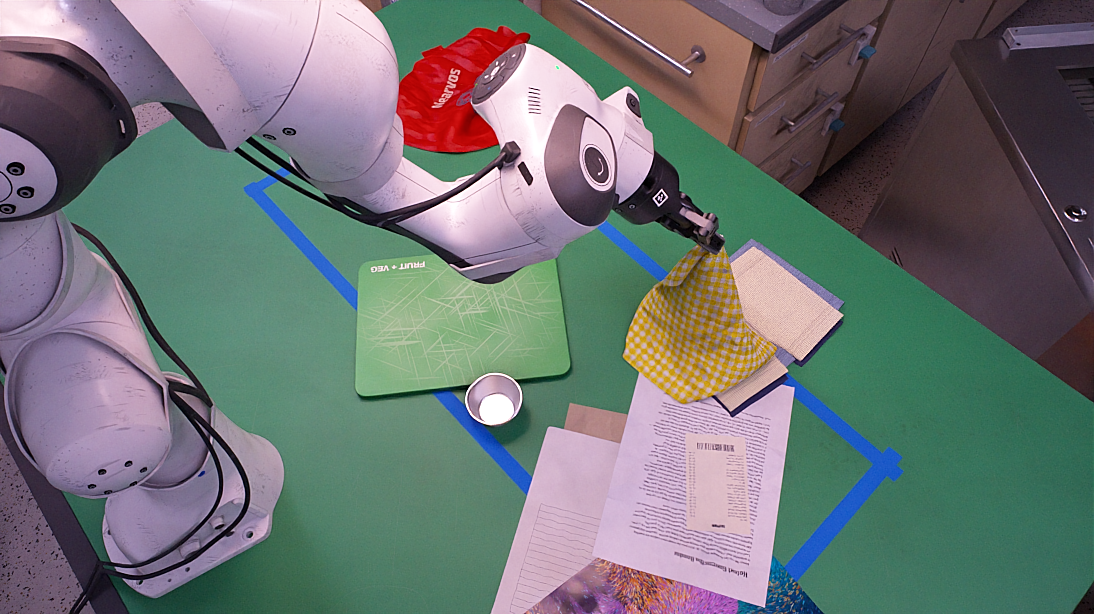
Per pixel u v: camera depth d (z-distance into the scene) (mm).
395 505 930
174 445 725
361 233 1161
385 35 482
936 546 891
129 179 1230
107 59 396
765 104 1519
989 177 1377
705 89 1490
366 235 1158
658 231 1152
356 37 454
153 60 405
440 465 957
